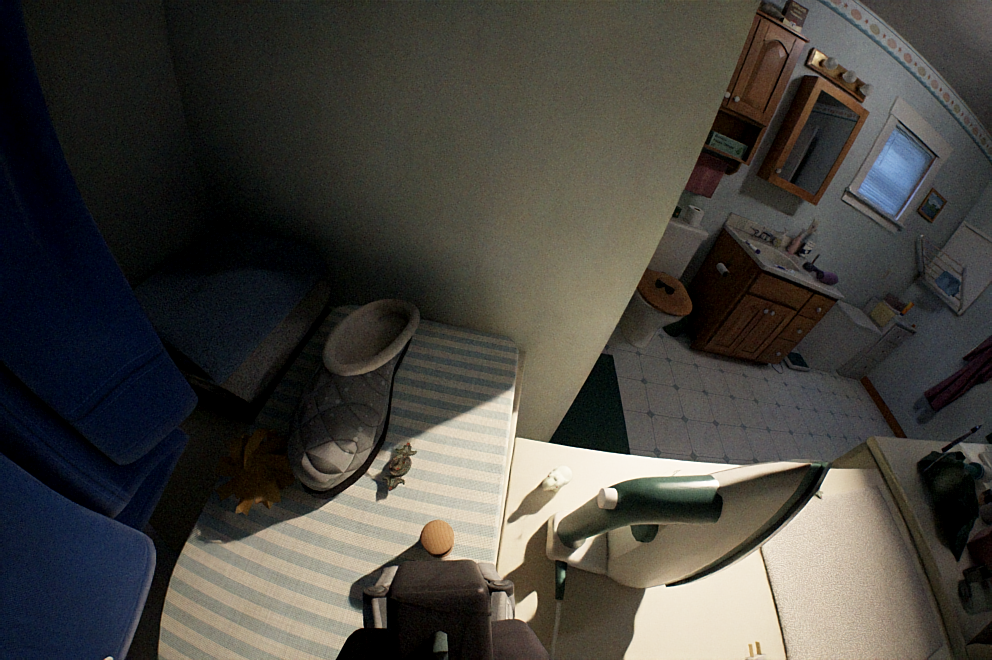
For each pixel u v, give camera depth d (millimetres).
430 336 429
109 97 184
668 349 2001
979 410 1051
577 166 331
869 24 847
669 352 1979
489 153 333
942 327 1461
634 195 344
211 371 236
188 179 348
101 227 228
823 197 1579
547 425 716
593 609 265
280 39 247
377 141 332
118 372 113
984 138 882
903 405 1704
